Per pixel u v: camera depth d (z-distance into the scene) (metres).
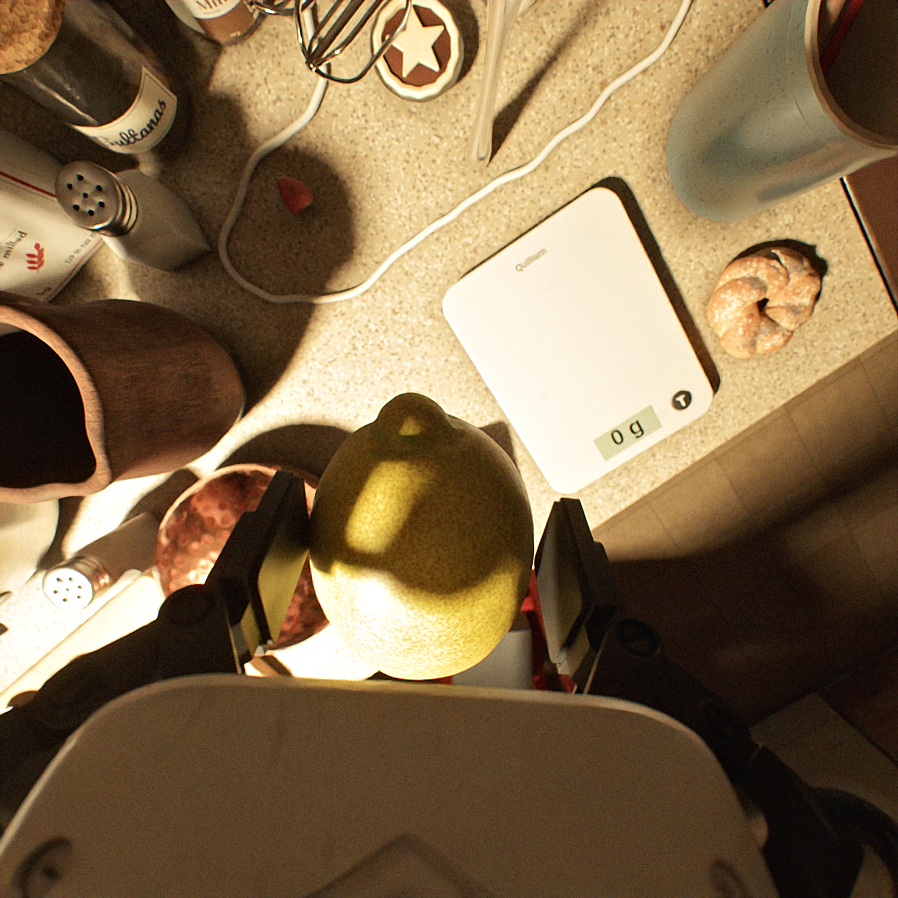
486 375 0.388
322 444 0.417
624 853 0.056
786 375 0.414
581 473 0.414
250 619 0.101
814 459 1.400
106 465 0.234
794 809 0.082
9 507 0.356
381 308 0.388
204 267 0.375
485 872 0.053
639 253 0.366
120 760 0.058
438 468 0.117
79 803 0.054
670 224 0.378
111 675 0.084
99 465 0.234
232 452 0.416
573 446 0.407
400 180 0.363
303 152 0.355
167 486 0.422
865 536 1.476
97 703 0.080
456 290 0.369
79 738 0.060
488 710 0.068
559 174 0.366
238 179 0.359
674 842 0.058
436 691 0.070
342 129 0.352
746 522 1.448
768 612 1.537
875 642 1.586
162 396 0.273
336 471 0.126
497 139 0.358
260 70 0.341
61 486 0.237
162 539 0.353
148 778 0.056
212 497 0.349
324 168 0.359
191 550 0.341
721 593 1.513
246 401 0.402
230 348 0.386
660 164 0.366
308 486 0.378
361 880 0.052
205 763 0.058
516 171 0.359
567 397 0.395
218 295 0.380
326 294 0.383
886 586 1.528
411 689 0.070
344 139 0.354
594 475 0.414
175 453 0.302
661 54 0.343
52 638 0.459
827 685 1.621
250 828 0.053
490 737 0.065
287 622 0.360
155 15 0.330
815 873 0.075
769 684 1.617
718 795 0.064
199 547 0.340
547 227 0.359
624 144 0.362
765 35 0.251
